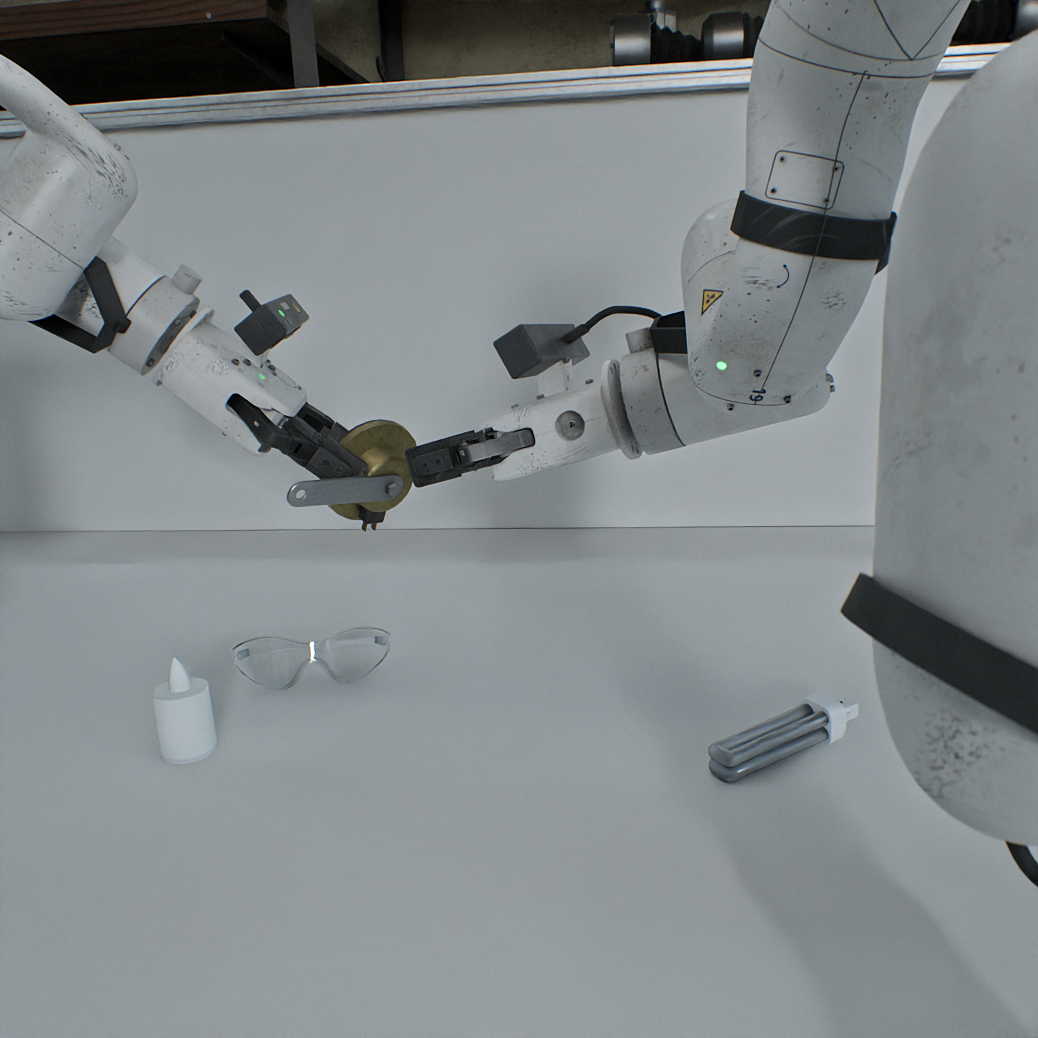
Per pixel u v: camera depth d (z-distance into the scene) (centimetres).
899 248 22.8
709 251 53.4
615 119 120.4
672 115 119.5
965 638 20.4
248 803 67.3
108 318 63.1
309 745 75.5
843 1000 47.0
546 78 117.3
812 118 41.4
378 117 123.8
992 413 19.6
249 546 134.0
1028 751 20.0
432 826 63.6
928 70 40.1
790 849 59.5
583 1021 46.4
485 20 182.8
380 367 133.3
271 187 128.0
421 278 129.1
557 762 71.3
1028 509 19.1
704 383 51.2
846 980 48.3
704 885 56.3
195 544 136.2
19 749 76.7
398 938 52.9
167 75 162.9
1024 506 19.1
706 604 103.5
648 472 133.1
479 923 53.8
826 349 48.0
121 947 53.0
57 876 59.7
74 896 57.6
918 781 24.1
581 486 134.9
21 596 115.8
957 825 61.2
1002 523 19.7
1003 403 19.3
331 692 85.1
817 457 129.7
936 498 21.5
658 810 64.4
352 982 49.6
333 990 49.1
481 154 123.6
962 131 20.1
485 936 52.7
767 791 66.2
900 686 23.8
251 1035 46.3
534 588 111.1
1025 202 18.3
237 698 84.6
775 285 44.6
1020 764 20.3
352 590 113.1
